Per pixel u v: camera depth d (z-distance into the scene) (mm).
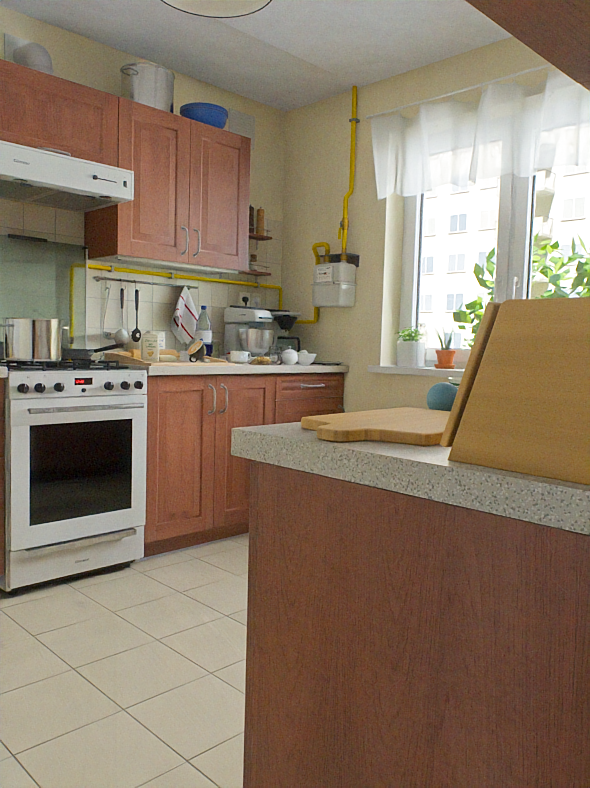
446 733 677
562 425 606
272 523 859
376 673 741
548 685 598
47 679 1966
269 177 4109
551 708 596
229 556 3138
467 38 3105
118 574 2856
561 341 604
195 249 3353
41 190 2795
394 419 934
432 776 691
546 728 600
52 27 3093
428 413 1033
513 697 623
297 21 2989
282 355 3589
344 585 772
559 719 591
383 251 3643
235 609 2519
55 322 2629
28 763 1577
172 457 3045
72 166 2712
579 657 577
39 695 1877
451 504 667
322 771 807
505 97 3104
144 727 1739
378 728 741
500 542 627
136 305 3428
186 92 3638
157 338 3084
